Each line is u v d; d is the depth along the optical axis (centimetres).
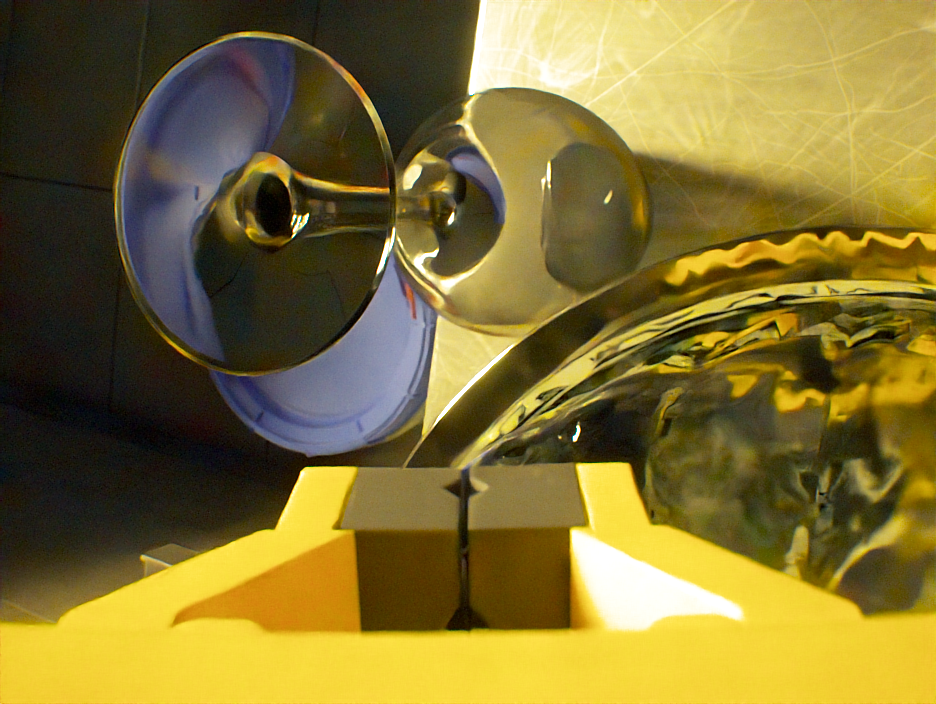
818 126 38.7
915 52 37.0
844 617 6.6
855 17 37.7
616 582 8.0
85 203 165.2
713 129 40.3
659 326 28.8
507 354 30.0
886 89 37.6
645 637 5.1
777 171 39.5
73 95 164.3
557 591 8.6
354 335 120.7
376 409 118.3
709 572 7.4
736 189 40.2
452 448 31.0
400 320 118.4
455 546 8.5
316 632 8.2
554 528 8.5
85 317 167.4
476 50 43.7
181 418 161.6
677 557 7.7
